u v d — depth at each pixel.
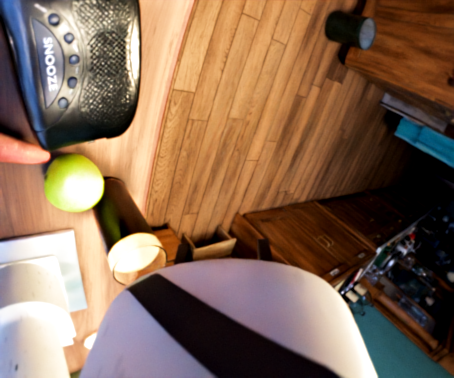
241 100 1.596
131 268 0.281
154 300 0.052
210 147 1.665
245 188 2.096
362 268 2.115
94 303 0.449
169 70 0.305
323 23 1.591
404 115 2.466
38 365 0.220
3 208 0.262
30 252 0.305
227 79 1.454
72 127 0.219
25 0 0.142
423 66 1.356
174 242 1.631
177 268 0.067
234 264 0.065
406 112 2.444
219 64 1.370
